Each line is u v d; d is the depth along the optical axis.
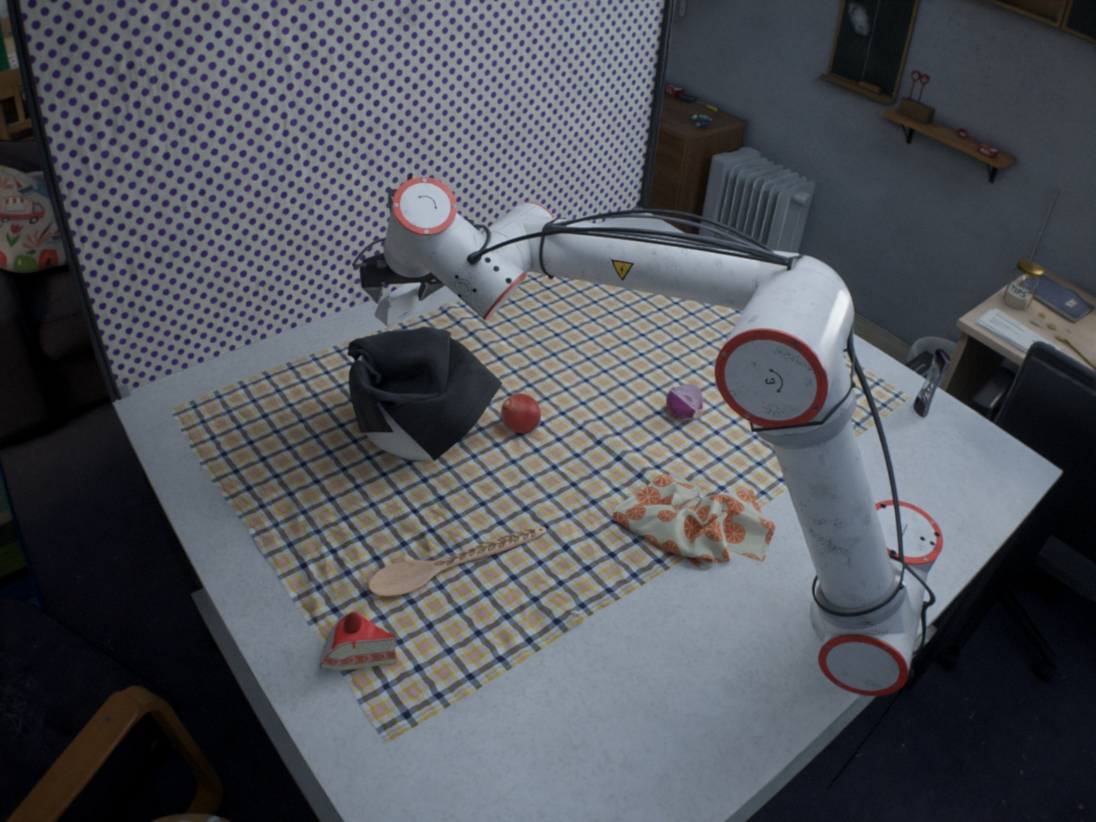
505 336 1.705
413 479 1.372
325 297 1.704
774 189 2.910
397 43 1.472
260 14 1.272
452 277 0.991
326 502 1.320
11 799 1.310
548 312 1.783
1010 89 2.275
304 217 1.563
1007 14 2.171
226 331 1.589
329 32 1.373
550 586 1.215
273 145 1.432
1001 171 2.419
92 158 1.222
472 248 0.982
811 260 0.876
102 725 1.246
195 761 1.524
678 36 3.298
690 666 1.117
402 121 1.581
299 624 1.134
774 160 3.174
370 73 1.474
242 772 1.735
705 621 1.178
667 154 3.113
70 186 1.222
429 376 1.365
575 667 1.109
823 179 3.021
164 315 1.476
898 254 2.880
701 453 1.459
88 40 1.109
